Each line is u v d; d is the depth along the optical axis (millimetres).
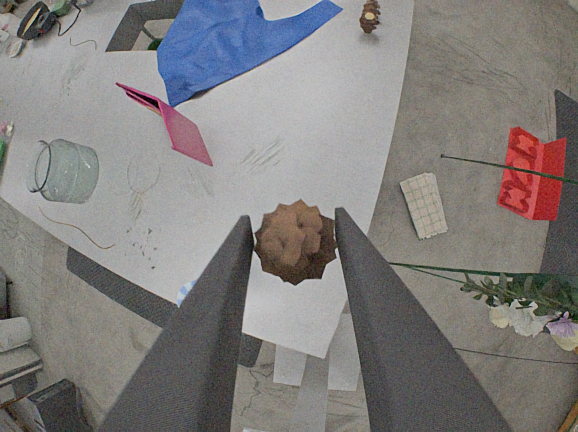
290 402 1329
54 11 587
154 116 510
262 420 1350
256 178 469
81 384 1601
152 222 501
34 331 1718
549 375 1041
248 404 1367
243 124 477
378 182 435
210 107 489
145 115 515
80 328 1594
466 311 1195
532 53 1136
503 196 1152
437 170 1252
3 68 693
